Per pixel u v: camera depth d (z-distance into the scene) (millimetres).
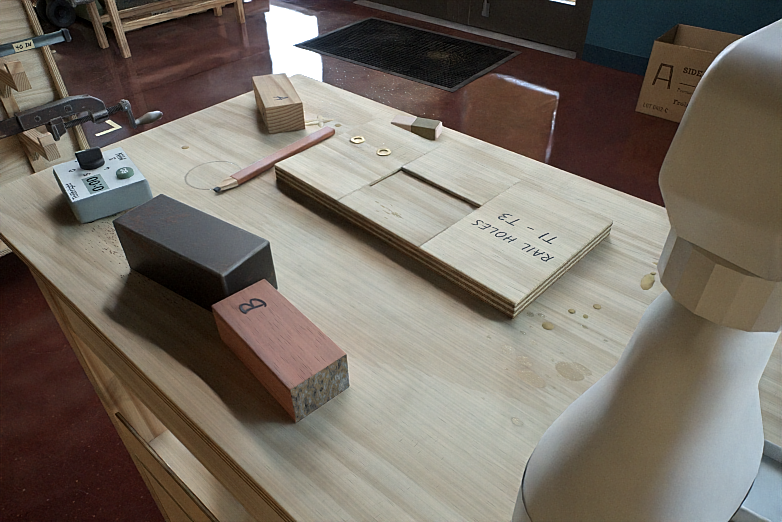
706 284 140
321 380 360
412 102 2904
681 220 131
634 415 166
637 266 484
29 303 1768
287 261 492
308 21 3955
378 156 597
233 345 400
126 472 1323
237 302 403
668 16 2930
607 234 512
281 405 372
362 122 700
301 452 349
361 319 437
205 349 414
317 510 320
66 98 1853
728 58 108
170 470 680
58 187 587
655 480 167
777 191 104
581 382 389
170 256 428
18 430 1413
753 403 180
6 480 1310
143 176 548
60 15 3818
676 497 168
